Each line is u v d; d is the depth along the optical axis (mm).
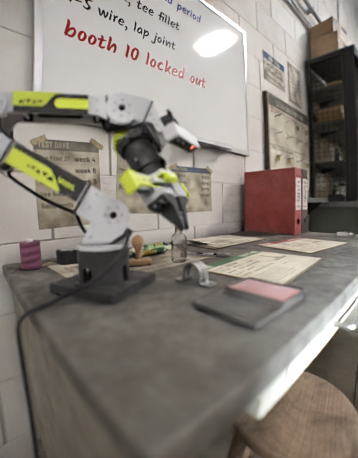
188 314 351
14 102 377
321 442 433
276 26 1660
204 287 467
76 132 790
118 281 445
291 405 535
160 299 410
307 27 2022
